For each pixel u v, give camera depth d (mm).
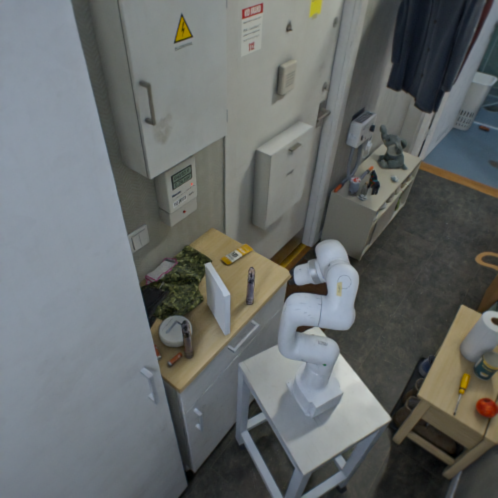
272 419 1243
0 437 652
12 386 621
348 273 954
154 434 1149
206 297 1391
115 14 810
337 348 1119
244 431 1740
